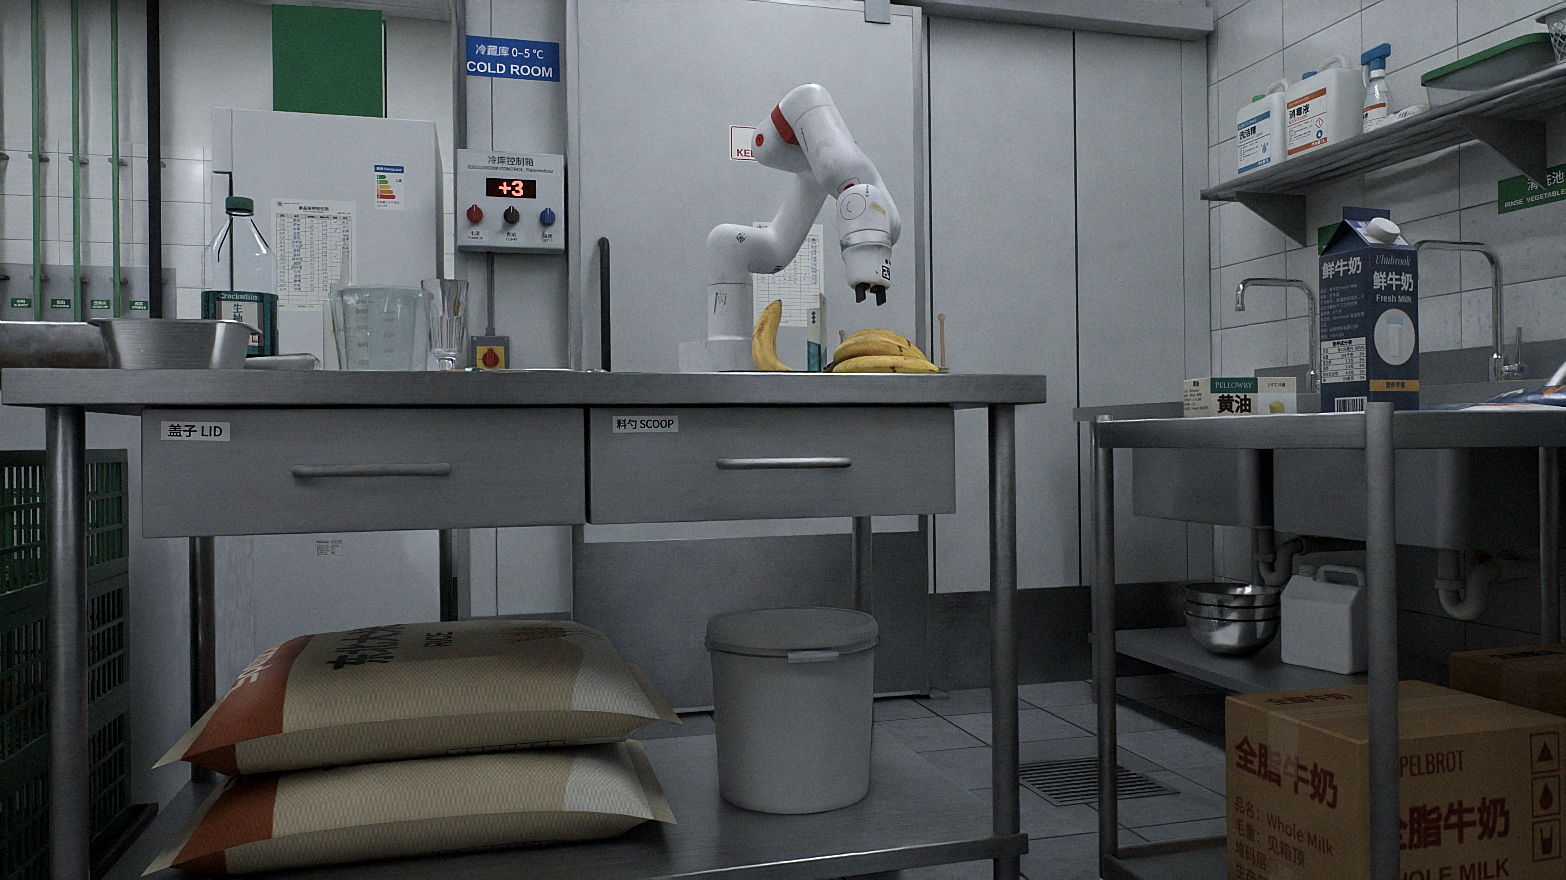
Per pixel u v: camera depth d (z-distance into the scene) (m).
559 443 1.345
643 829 1.551
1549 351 2.434
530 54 3.026
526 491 1.335
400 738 1.424
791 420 1.424
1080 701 3.188
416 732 1.428
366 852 1.410
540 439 1.339
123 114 5.076
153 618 1.992
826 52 3.160
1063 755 2.644
